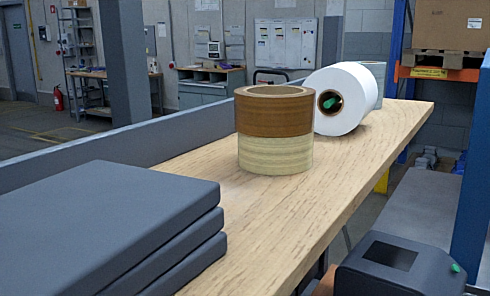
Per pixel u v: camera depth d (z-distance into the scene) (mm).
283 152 492
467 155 1086
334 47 1008
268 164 498
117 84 1865
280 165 497
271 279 298
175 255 277
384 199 3816
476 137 1062
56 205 282
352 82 638
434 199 1764
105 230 248
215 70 5317
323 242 367
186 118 580
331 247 3000
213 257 314
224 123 667
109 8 1757
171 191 305
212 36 5745
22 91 8757
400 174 4046
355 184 473
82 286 207
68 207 279
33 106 8256
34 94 8542
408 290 854
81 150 436
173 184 318
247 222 383
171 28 6079
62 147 417
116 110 1918
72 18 6528
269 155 494
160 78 6473
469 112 4336
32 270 207
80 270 208
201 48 5893
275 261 320
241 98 490
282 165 497
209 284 293
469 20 3108
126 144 490
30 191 306
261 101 473
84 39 7132
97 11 6776
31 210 274
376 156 573
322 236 362
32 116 7349
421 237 1452
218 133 656
